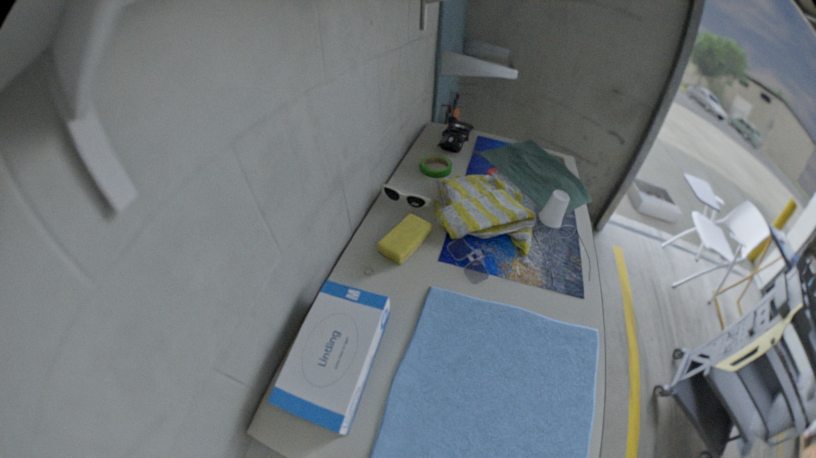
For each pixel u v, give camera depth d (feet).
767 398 1.454
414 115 2.870
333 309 1.476
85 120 0.266
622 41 3.200
